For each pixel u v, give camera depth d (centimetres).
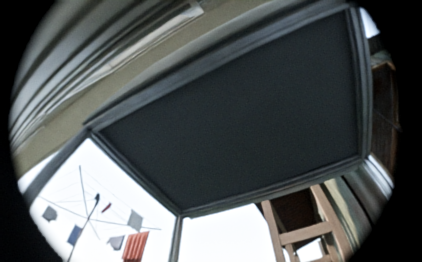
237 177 65.0
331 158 58.9
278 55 40.9
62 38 27.2
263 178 65.0
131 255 306.4
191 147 57.5
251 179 65.4
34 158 298.2
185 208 77.4
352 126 51.2
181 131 54.1
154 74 48.7
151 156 60.3
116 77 208.4
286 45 39.5
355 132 52.5
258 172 63.2
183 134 54.7
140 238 332.3
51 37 25.2
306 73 43.0
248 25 39.9
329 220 110.5
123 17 38.7
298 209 185.8
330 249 155.5
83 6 23.7
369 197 71.9
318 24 36.4
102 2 24.5
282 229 189.8
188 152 58.8
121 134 55.4
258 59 41.6
